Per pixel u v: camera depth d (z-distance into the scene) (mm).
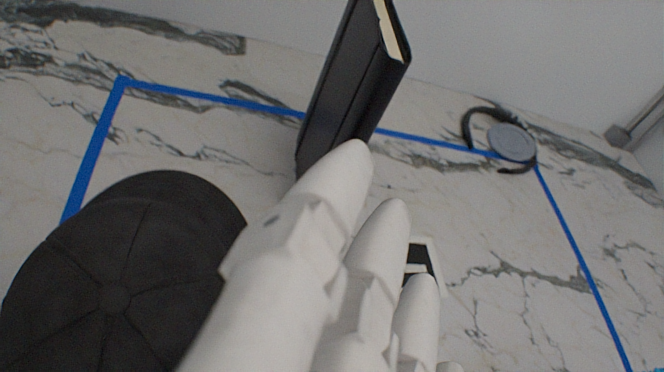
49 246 213
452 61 698
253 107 525
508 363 402
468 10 626
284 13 604
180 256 229
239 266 53
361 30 317
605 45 693
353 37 336
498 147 656
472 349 400
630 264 591
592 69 733
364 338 63
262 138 494
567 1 622
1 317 196
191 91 505
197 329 215
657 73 751
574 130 831
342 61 357
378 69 272
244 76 561
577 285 517
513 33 663
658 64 733
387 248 86
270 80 575
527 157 649
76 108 424
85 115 423
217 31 612
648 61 726
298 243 55
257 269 50
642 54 713
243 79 556
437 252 471
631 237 643
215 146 460
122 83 473
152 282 212
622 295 536
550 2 623
